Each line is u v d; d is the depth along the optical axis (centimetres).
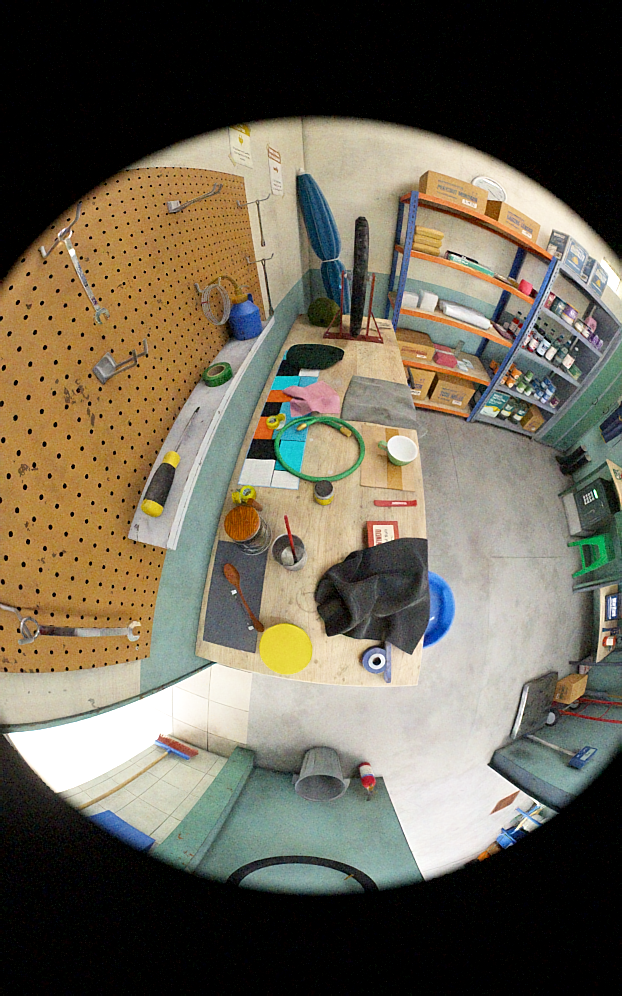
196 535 51.5
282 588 55.4
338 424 75.2
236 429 67.5
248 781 68.1
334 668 47.3
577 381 98.3
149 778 38.6
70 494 16.6
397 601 50.8
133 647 25.6
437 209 48.1
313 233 72.1
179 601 44.1
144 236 10.3
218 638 49.9
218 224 21.6
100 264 7.8
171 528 26.1
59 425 13.4
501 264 69.0
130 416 24.8
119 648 22.5
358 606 48.2
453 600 97.8
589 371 81.5
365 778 70.3
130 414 24.7
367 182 40.1
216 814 28.4
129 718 89.9
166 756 65.4
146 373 25.4
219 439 57.9
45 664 8.6
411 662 46.8
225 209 19.5
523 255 49.5
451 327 141.5
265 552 58.7
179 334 29.5
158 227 10.9
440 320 109.3
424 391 176.8
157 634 35.1
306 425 72.9
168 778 46.4
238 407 66.1
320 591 53.6
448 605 101.4
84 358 13.8
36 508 11.7
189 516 48.0
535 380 140.3
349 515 62.5
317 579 56.1
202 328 35.2
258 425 75.9
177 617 42.8
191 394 38.2
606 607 75.2
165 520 28.0
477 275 69.6
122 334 18.0
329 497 59.8
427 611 52.1
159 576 34.8
